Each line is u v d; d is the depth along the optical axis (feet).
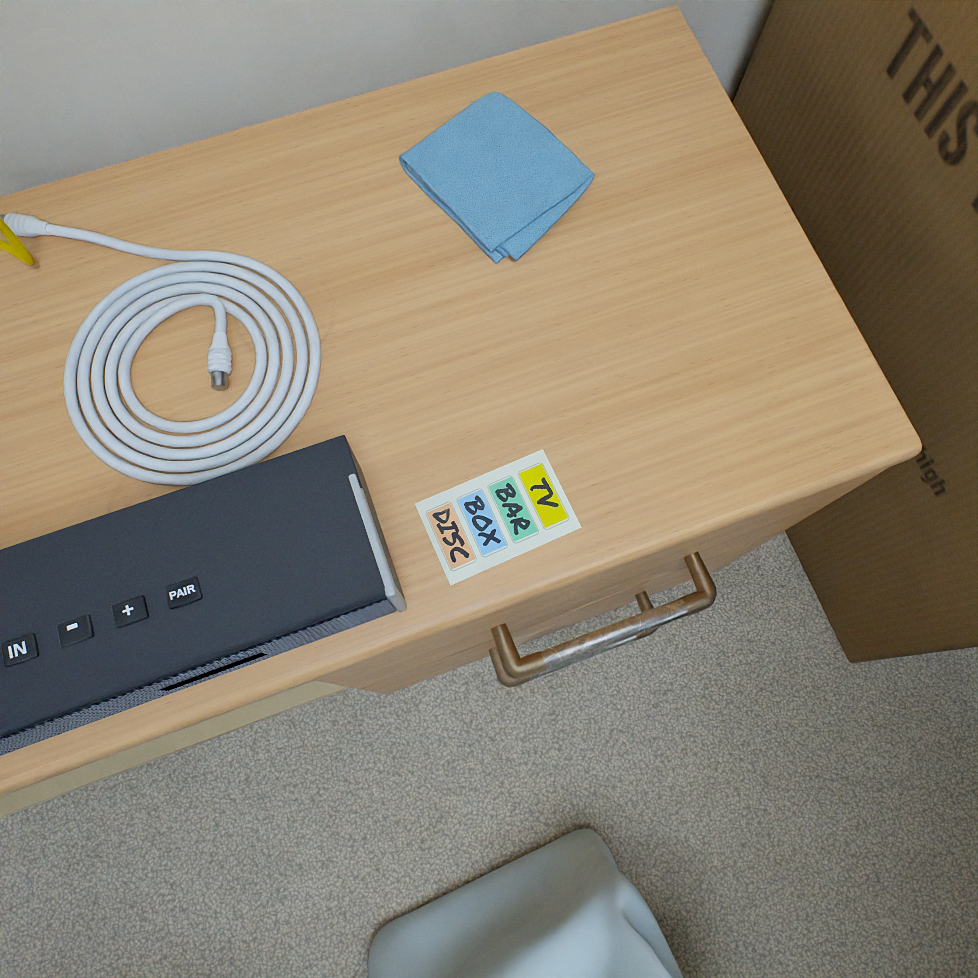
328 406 1.509
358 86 1.912
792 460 1.489
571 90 1.738
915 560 2.251
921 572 2.242
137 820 2.674
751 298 1.590
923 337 1.911
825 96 1.961
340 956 2.562
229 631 1.188
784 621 2.902
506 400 1.518
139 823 2.672
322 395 1.516
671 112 1.724
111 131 1.779
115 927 2.578
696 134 1.708
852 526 2.512
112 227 1.620
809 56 1.967
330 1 1.674
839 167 2.001
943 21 1.558
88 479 1.460
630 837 2.679
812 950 2.585
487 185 1.618
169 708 1.342
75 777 2.474
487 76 1.746
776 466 1.485
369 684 1.992
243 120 1.883
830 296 1.594
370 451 1.484
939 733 2.792
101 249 1.604
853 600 2.670
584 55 1.767
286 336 1.529
